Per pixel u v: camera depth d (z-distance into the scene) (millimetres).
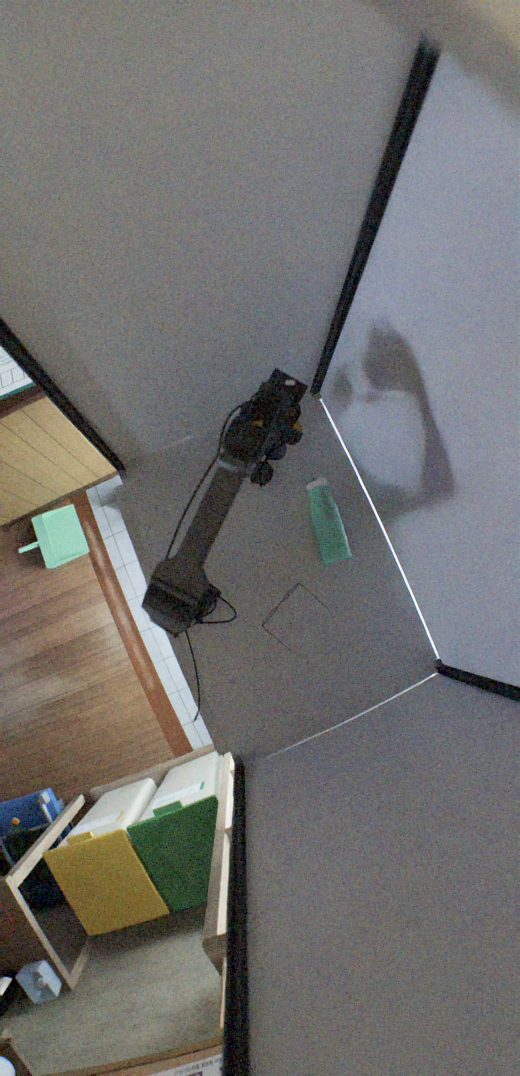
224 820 965
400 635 1056
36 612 1789
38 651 1751
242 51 292
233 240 544
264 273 640
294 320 811
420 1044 194
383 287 664
